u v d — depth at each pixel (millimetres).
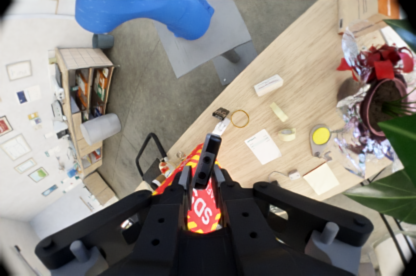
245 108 410
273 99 359
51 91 1328
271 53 301
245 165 510
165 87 1573
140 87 1742
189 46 425
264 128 412
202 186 82
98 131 1919
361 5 79
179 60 466
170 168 584
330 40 210
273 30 849
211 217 400
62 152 2534
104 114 2344
